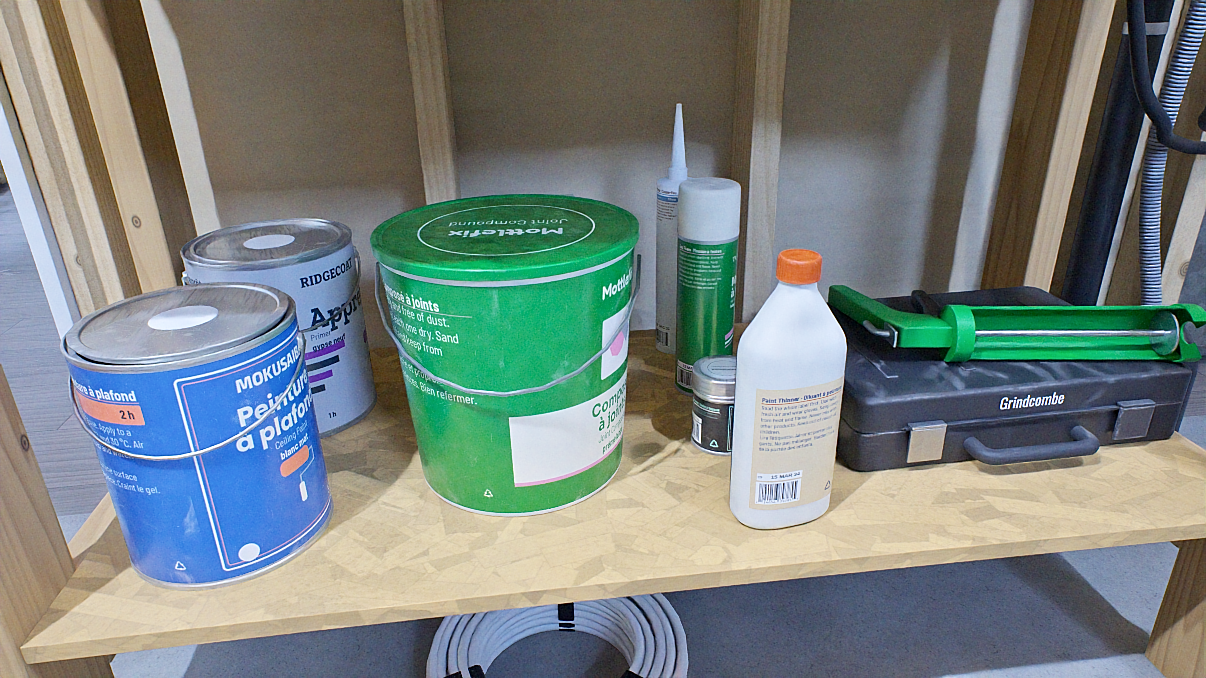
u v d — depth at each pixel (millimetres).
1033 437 762
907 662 853
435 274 593
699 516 692
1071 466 754
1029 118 979
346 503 720
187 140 989
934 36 1057
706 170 1089
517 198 782
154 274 864
